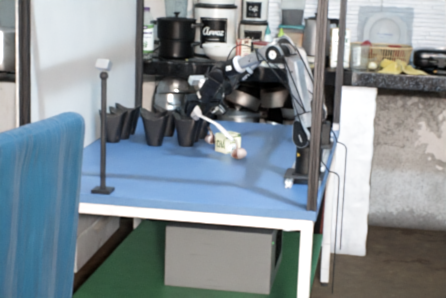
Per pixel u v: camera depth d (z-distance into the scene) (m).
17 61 2.905
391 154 5.249
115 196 2.939
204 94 3.395
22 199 1.804
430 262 4.731
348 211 4.772
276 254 3.708
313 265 3.885
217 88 3.373
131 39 4.201
